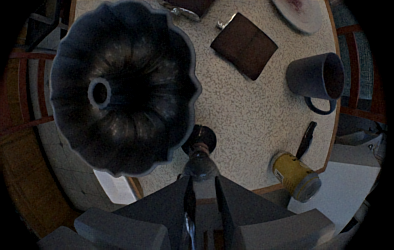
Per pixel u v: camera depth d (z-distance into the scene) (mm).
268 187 291
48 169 1157
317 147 259
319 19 150
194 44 205
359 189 414
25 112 309
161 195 57
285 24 181
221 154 263
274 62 208
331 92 147
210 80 223
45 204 913
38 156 1012
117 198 263
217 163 270
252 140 254
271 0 167
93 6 162
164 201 51
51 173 1234
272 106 233
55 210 1046
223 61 213
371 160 373
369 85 343
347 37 210
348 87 541
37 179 911
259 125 245
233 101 233
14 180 552
